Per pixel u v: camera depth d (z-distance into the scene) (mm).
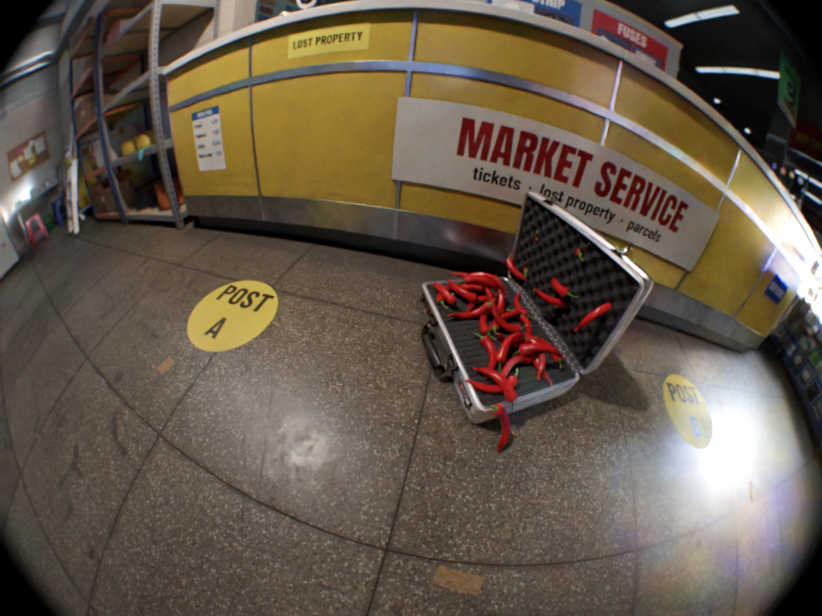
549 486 461
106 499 232
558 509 418
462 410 603
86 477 233
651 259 749
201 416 488
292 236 1133
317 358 672
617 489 432
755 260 509
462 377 595
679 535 283
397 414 582
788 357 680
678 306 816
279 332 720
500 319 680
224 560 270
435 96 624
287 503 397
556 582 290
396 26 484
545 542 364
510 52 482
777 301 514
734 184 414
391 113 683
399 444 528
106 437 342
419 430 557
